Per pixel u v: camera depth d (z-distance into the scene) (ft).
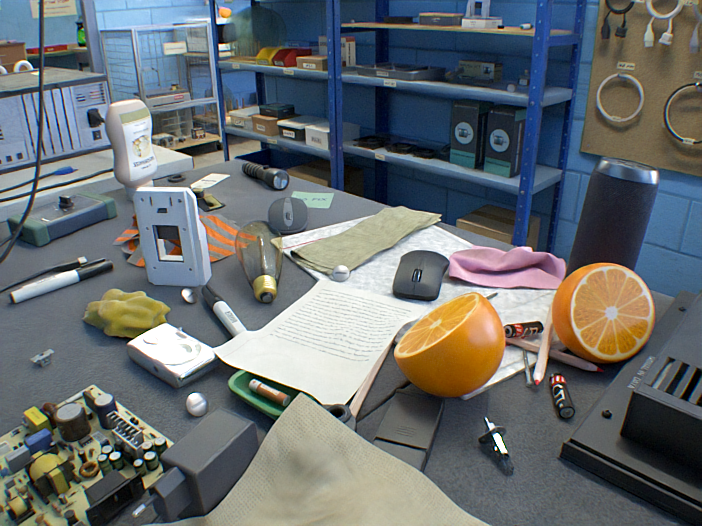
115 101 13.924
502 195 7.430
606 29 5.612
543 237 7.193
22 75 4.356
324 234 2.725
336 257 2.445
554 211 6.878
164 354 1.720
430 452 1.423
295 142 8.653
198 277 2.282
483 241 2.659
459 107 6.521
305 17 8.944
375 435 1.500
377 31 7.816
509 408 1.585
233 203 3.198
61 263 2.427
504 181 6.218
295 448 1.304
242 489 1.239
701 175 5.509
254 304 2.152
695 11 4.933
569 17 5.994
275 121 9.005
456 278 2.274
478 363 1.451
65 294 2.238
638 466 1.275
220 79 9.566
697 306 1.657
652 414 1.293
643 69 5.581
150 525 1.076
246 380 1.690
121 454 1.390
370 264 2.418
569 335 1.680
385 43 7.880
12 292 2.145
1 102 3.527
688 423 1.231
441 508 1.237
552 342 1.857
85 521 1.220
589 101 6.121
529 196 6.035
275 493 1.269
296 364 1.707
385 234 2.672
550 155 6.742
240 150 14.581
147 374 1.752
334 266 2.369
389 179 8.819
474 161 6.632
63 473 1.273
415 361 1.483
